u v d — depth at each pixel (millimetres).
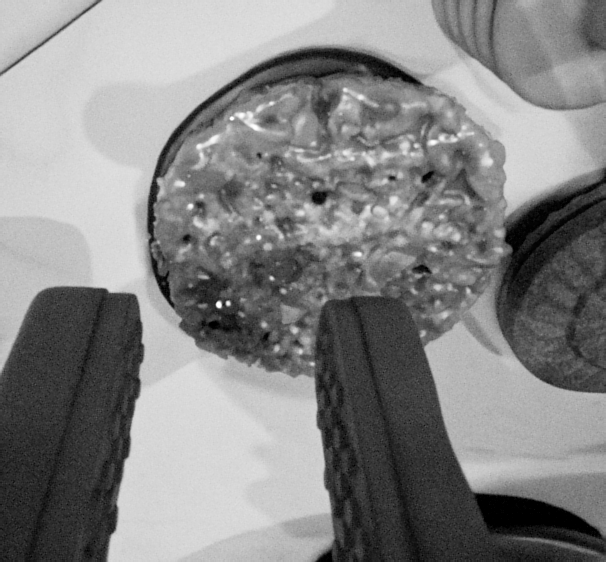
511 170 97
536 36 57
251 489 142
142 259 99
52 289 68
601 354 105
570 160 97
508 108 90
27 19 76
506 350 123
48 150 86
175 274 90
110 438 57
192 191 82
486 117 91
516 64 59
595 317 99
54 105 82
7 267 97
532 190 100
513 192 100
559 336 102
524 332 102
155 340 110
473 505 54
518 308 100
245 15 78
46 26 77
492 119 91
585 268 94
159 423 124
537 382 130
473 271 97
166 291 99
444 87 87
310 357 104
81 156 87
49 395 56
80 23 77
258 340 100
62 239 95
